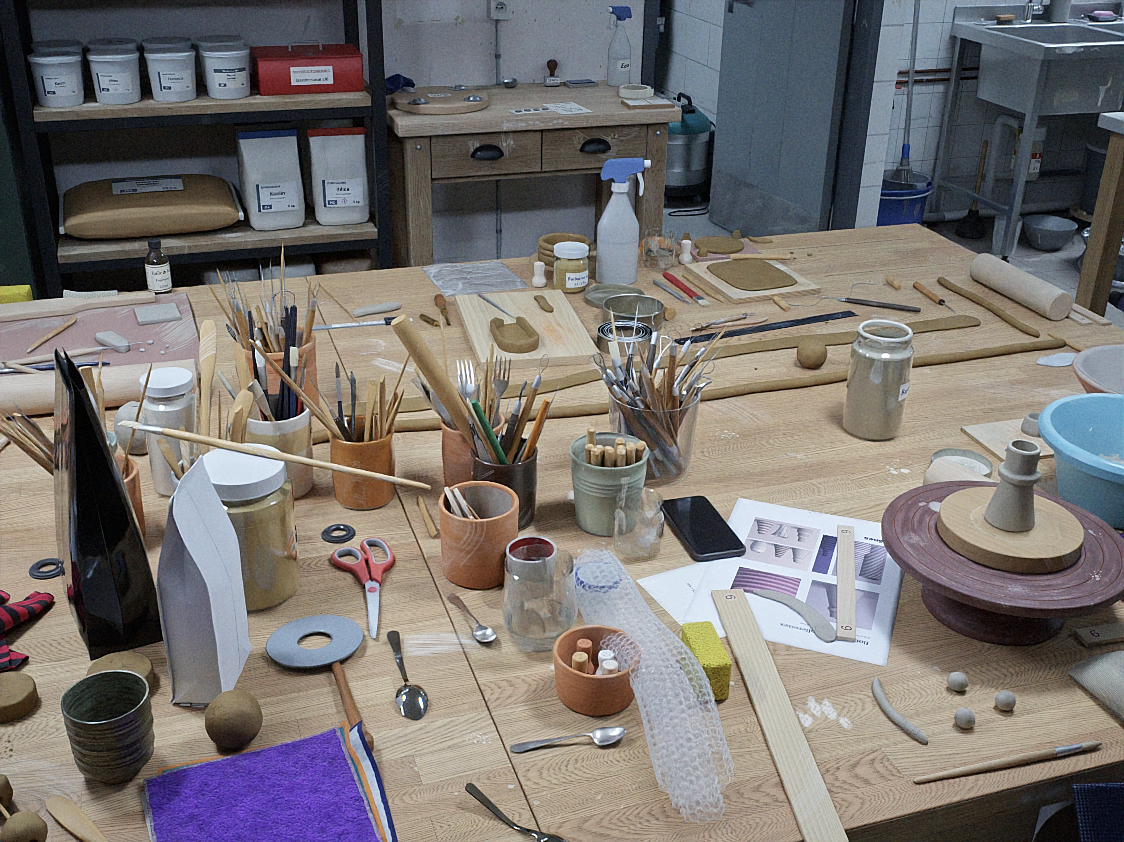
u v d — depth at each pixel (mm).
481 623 1455
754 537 1642
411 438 1881
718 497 1738
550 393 2039
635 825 1168
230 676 1320
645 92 3954
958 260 2709
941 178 5557
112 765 1173
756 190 5247
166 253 3560
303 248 3685
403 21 3927
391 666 1378
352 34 3855
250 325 1692
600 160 3844
